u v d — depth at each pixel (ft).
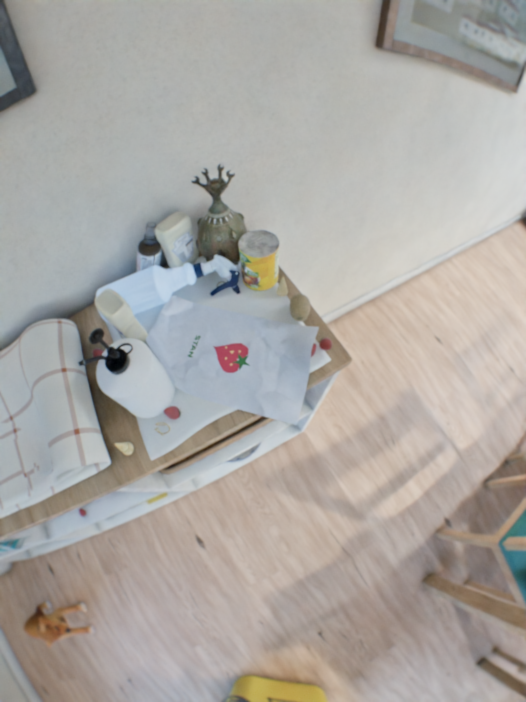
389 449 3.881
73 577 2.850
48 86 0.685
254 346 1.755
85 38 0.590
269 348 1.748
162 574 3.053
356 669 2.292
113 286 1.653
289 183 2.075
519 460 3.310
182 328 1.813
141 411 1.458
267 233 1.742
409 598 2.809
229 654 2.485
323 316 4.594
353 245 3.334
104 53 0.705
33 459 1.373
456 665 2.046
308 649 2.527
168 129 1.258
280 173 1.947
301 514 3.508
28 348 1.390
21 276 1.400
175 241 1.668
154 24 0.689
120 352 1.259
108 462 1.384
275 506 3.563
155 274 1.653
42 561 2.884
